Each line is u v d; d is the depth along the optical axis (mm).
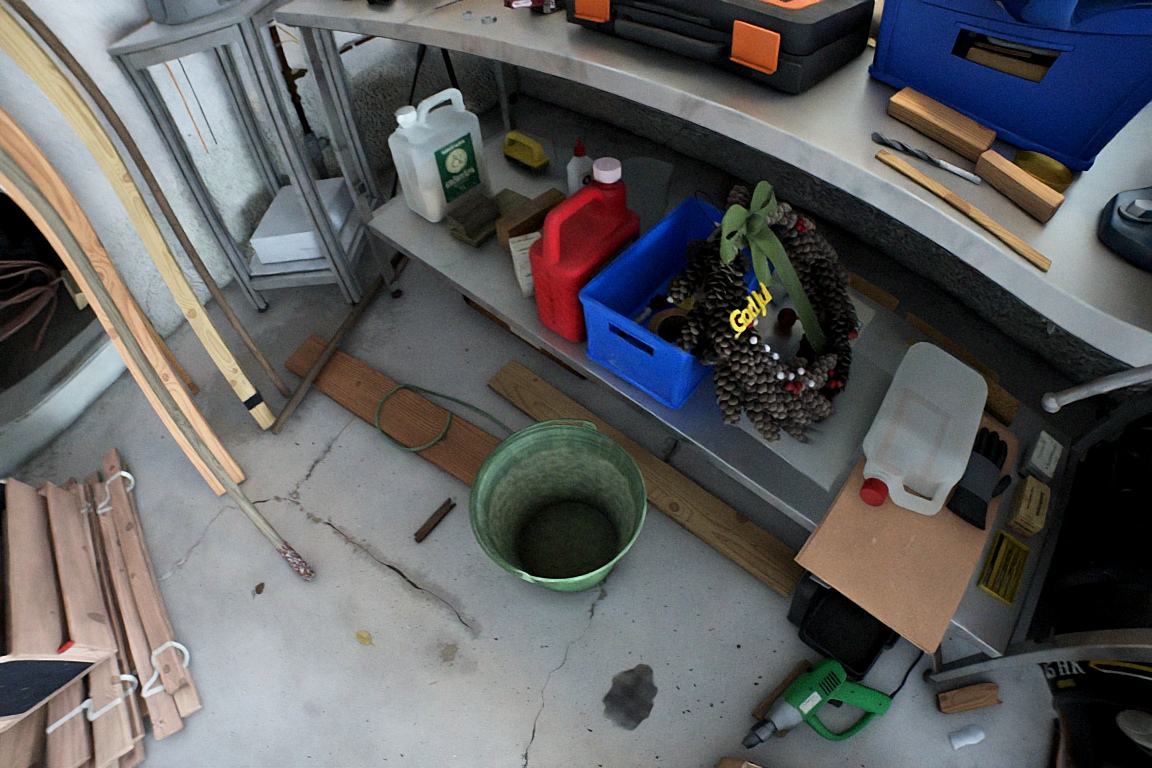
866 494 800
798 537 1135
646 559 1141
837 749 855
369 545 1191
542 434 1044
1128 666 607
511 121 1547
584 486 1160
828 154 420
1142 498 658
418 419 1344
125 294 981
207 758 884
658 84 494
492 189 1404
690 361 904
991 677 876
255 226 1707
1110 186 395
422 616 1096
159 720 897
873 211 1532
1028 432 900
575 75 554
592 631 1063
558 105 2191
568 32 585
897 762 815
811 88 488
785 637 1016
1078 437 856
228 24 856
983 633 700
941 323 1434
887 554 804
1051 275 331
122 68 907
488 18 620
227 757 888
